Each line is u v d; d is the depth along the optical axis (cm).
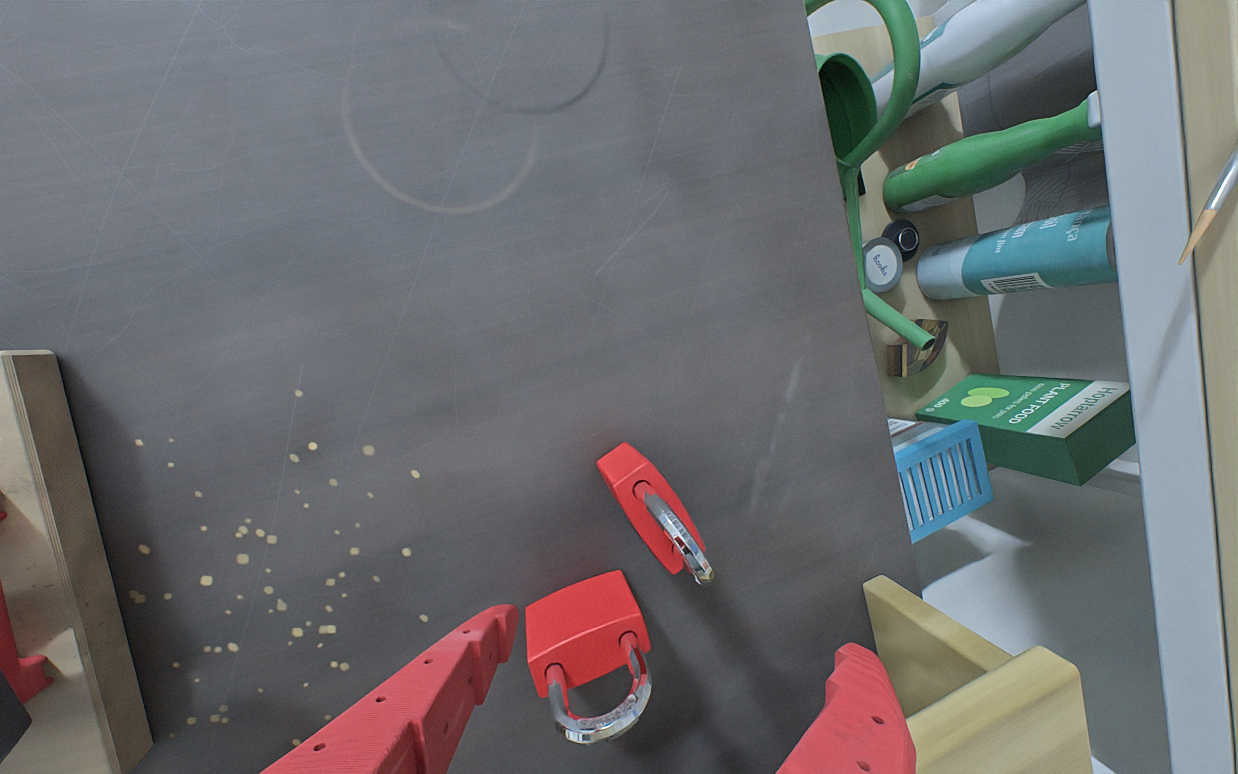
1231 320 14.1
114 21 14.3
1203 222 12.4
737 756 22.5
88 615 14.5
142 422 15.4
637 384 19.6
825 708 6.9
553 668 15.8
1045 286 40.9
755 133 19.9
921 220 51.1
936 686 20.3
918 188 45.1
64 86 14.2
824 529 22.6
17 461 13.4
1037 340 64.6
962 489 42.3
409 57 16.4
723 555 21.3
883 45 48.0
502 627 9.9
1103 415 39.4
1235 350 14.3
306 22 15.6
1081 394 42.5
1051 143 36.4
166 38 14.7
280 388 16.3
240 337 15.9
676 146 19.1
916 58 27.8
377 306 16.9
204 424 15.9
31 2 13.8
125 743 15.1
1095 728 31.7
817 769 5.9
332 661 17.6
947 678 19.4
